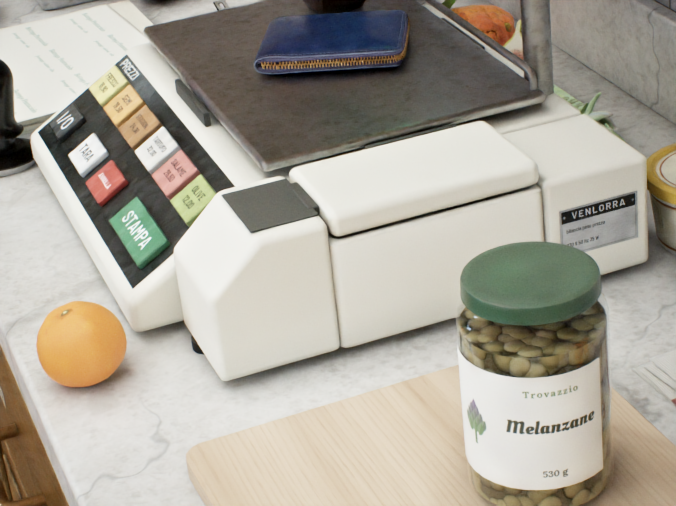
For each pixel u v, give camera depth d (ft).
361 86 4.293
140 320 3.964
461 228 3.812
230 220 3.774
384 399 3.579
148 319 3.970
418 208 3.755
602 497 3.210
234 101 4.288
